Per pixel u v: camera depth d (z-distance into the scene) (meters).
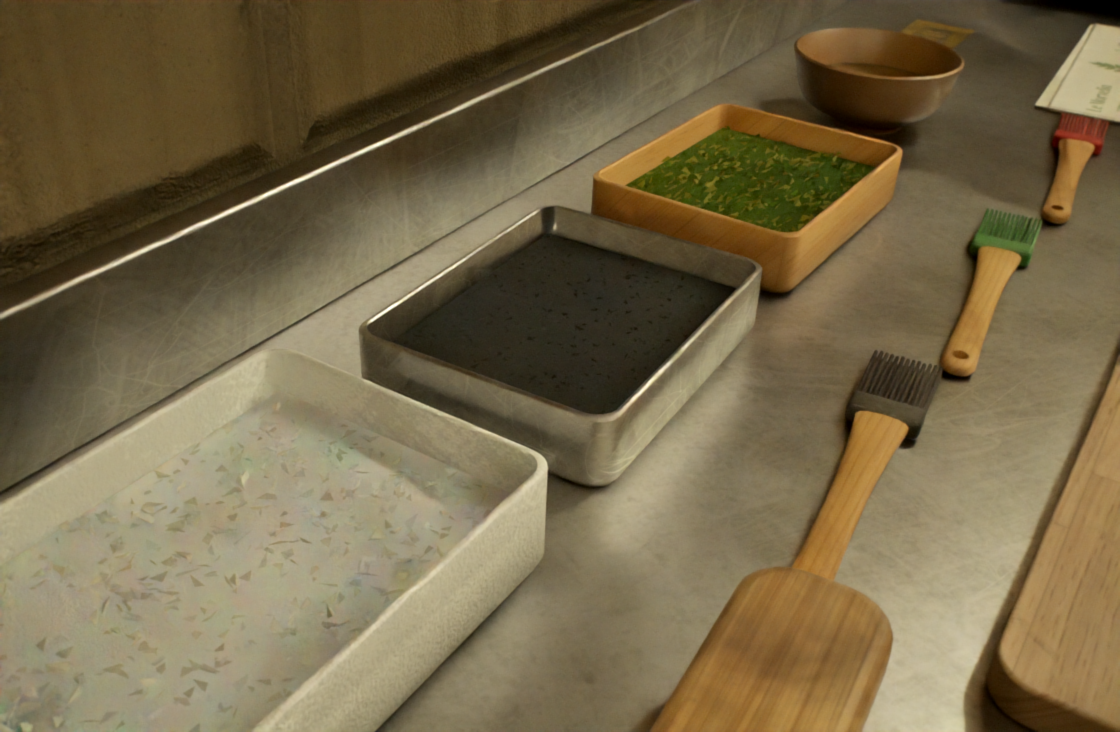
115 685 0.359
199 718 0.349
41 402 0.483
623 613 0.434
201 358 0.556
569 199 0.759
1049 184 0.810
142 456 0.448
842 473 0.499
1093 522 0.462
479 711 0.392
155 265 0.512
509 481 0.449
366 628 0.355
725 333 0.571
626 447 0.495
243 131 0.572
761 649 0.359
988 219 0.729
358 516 0.433
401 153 0.639
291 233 0.582
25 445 0.483
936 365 0.575
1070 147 0.847
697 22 0.911
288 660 0.371
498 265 0.626
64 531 0.420
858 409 0.541
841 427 0.544
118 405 0.520
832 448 0.530
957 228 0.741
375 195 0.631
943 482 0.511
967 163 0.838
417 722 0.387
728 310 0.564
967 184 0.804
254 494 0.442
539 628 0.426
